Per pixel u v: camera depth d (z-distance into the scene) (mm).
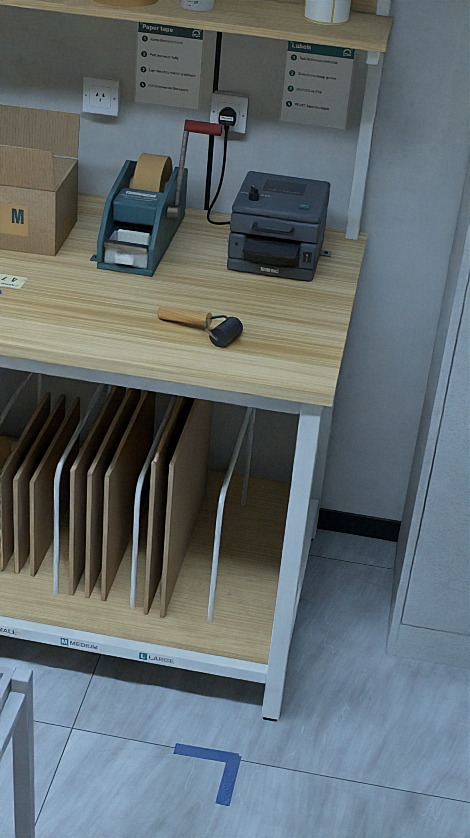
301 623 3125
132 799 2620
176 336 2488
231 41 2820
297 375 2396
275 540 3138
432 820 2632
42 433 2973
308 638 3081
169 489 2674
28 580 2938
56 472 2738
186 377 2383
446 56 2754
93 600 2896
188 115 2927
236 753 2747
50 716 2799
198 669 2794
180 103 2911
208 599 2931
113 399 3006
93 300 2589
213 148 2958
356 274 2789
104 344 2439
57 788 2629
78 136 2814
